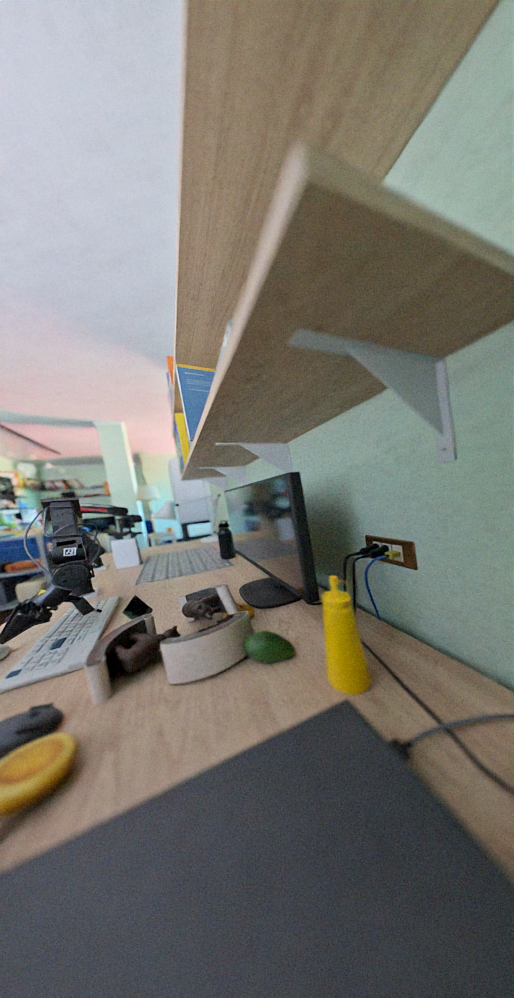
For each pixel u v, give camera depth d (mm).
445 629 412
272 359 303
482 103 266
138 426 3709
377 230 162
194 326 644
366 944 126
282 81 276
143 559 1321
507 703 291
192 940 132
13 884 158
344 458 565
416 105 303
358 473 533
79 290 1371
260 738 277
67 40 647
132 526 1343
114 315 1569
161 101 759
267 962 124
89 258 1205
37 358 1917
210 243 441
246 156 334
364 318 246
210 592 562
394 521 468
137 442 4587
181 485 2510
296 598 620
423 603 442
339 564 656
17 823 220
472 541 351
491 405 304
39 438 3826
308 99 290
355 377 374
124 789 239
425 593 435
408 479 426
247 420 529
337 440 576
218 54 256
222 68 264
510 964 117
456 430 344
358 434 513
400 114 309
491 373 299
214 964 124
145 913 142
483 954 120
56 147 833
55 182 920
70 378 2240
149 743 283
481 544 341
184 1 229
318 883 147
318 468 666
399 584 484
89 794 238
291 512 432
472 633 373
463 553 365
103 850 170
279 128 311
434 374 348
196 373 718
